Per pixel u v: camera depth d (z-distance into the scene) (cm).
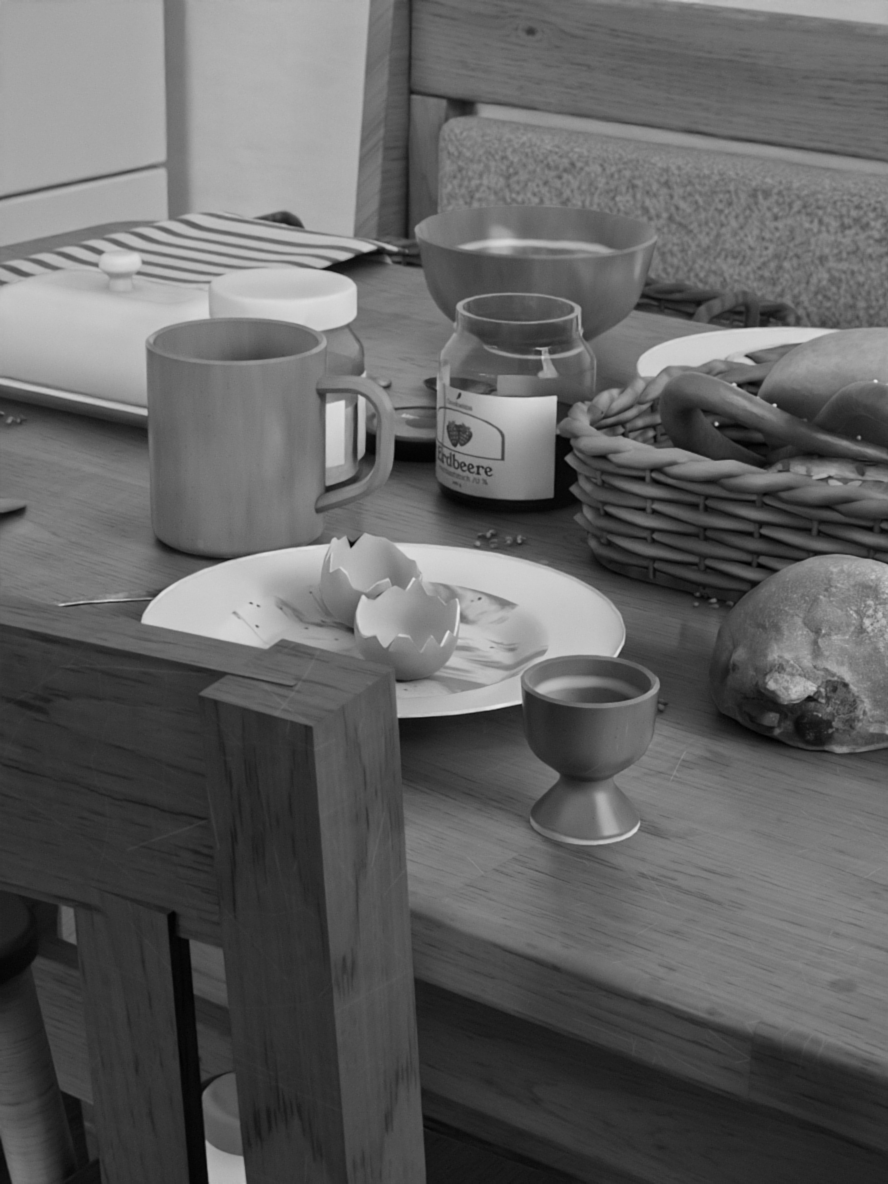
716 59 207.5
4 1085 126.5
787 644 101.8
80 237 185.3
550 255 164.1
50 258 174.4
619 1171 140.1
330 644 111.0
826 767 101.2
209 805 64.7
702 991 84.4
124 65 239.6
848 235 201.0
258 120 243.8
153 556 122.5
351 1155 67.3
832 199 201.0
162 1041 69.3
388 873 66.0
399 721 104.6
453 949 89.4
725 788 99.2
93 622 67.2
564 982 86.8
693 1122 184.1
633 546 119.4
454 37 222.3
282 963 65.5
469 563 116.9
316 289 130.2
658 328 164.3
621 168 211.8
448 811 96.8
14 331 145.4
